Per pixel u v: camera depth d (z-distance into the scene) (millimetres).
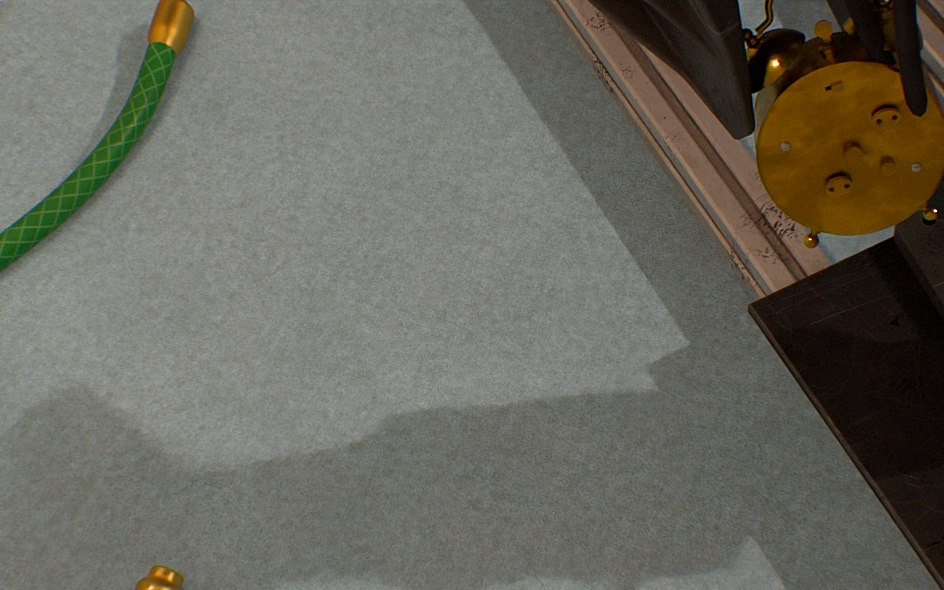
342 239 867
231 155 907
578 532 762
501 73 916
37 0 988
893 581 732
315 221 876
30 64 960
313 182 890
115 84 945
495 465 786
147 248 879
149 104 915
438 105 909
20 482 810
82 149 921
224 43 952
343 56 936
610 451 783
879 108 578
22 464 816
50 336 855
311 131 909
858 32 566
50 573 781
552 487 776
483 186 876
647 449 781
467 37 934
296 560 771
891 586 731
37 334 857
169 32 936
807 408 783
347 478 791
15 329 860
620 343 814
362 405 812
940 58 848
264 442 807
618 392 799
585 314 825
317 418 811
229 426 814
